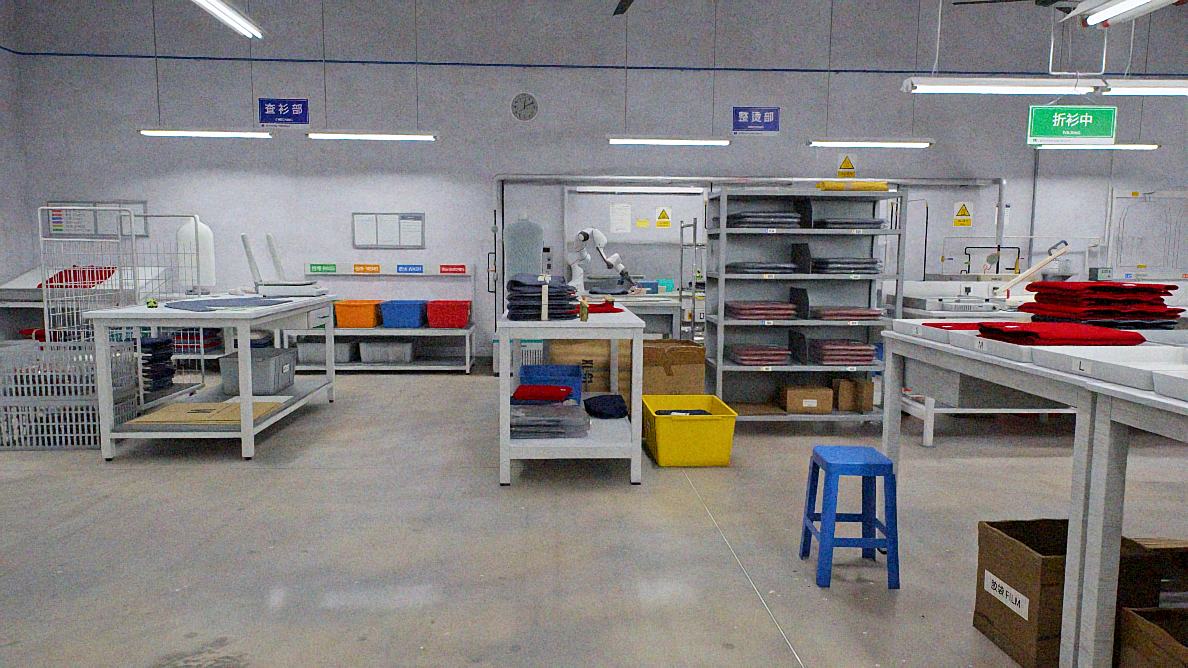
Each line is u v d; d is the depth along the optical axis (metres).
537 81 7.865
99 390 4.370
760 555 3.113
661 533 3.345
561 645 2.394
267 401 5.229
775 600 2.714
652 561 3.044
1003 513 3.649
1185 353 2.196
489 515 3.555
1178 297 5.570
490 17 7.779
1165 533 3.416
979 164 8.164
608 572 2.936
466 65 7.757
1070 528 2.011
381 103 7.817
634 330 3.950
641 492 3.910
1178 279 8.395
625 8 6.494
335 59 7.753
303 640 2.417
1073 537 2.000
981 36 8.026
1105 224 8.295
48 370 4.599
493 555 3.092
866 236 5.432
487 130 7.893
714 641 2.426
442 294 8.046
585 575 2.908
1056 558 2.210
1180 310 2.771
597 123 7.937
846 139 7.456
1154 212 8.305
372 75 7.785
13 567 2.964
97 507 3.643
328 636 2.442
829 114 8.037
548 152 7.944
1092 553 1.902
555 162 7.958
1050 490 4.011
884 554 3.138
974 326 2.843
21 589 2.775
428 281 8.025
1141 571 2.236
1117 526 1.871
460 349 8.115
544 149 7.939
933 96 8.068
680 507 3.686
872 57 7.997
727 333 5.459
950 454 4.704
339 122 7.818
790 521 3.509
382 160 7.876
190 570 2.937
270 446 4.770
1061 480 4.190
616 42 7.861
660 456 4.366
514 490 3.927
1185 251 8.366
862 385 5.154
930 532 3.390
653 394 5.030
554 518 3.521
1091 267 8.163
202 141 7.777
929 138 7.510
